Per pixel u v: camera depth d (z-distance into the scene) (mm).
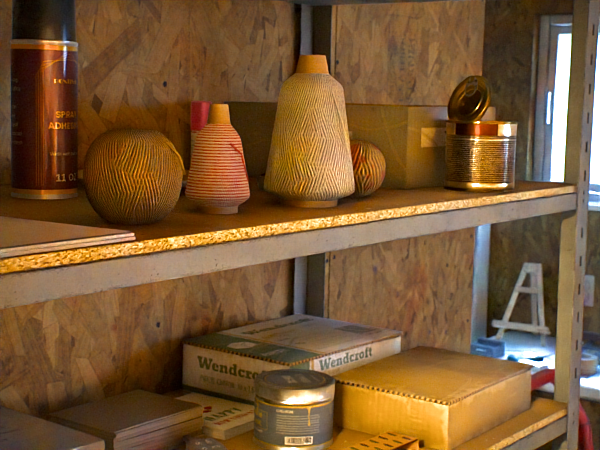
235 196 1023
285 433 1293
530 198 1379
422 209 1165
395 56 1982
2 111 1298
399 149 1351
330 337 1562
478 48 2231
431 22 2074
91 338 1438
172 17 1513
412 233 1147
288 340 1537
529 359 3821
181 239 865
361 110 1382
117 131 920
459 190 1342
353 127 1390
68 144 1131
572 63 1512
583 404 4234
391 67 1974
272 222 971
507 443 1377
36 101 1112
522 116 4299
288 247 975
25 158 1120
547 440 1468
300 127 1096
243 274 1680
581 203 1493
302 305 1790
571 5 4159
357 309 1946
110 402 1344
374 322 1995
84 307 1424
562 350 1547
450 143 1353
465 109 1356
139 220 921
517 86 4303
